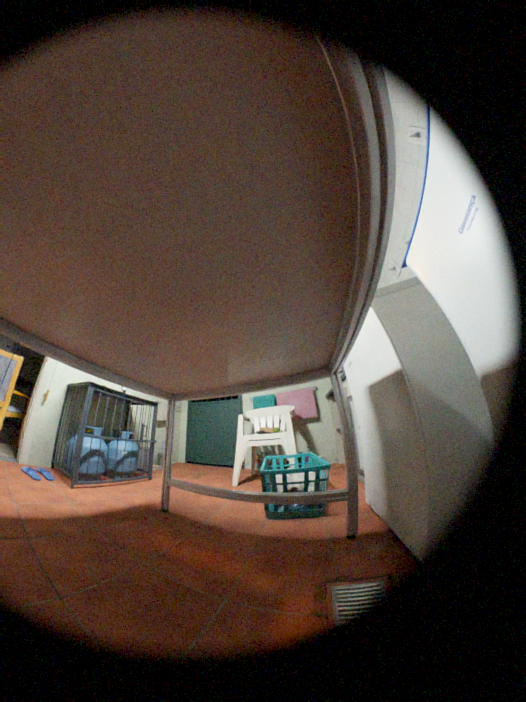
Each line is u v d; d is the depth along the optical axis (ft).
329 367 2.013
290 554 0.875
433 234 0.393
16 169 0.356
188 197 0.577
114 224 0.676
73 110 0.239
